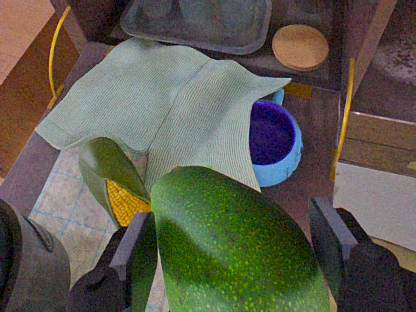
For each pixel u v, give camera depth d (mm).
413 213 861
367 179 778
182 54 614
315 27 671
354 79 522
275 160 480
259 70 611
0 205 324
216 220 126
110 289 91
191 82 556
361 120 561
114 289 91
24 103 920
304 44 625
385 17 419
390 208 878
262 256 115
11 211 320
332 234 108
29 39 903
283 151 488
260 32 654
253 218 127
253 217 127
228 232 122
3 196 466
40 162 496
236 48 641
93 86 567
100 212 444
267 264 113
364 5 486
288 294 110
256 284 110
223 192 139
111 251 115
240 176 428
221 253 117
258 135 506
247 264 113
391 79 586
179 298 118
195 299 113
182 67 594
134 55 612
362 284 86
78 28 624
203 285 113
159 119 527
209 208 131
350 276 88
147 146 500
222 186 143
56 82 1045
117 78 569
